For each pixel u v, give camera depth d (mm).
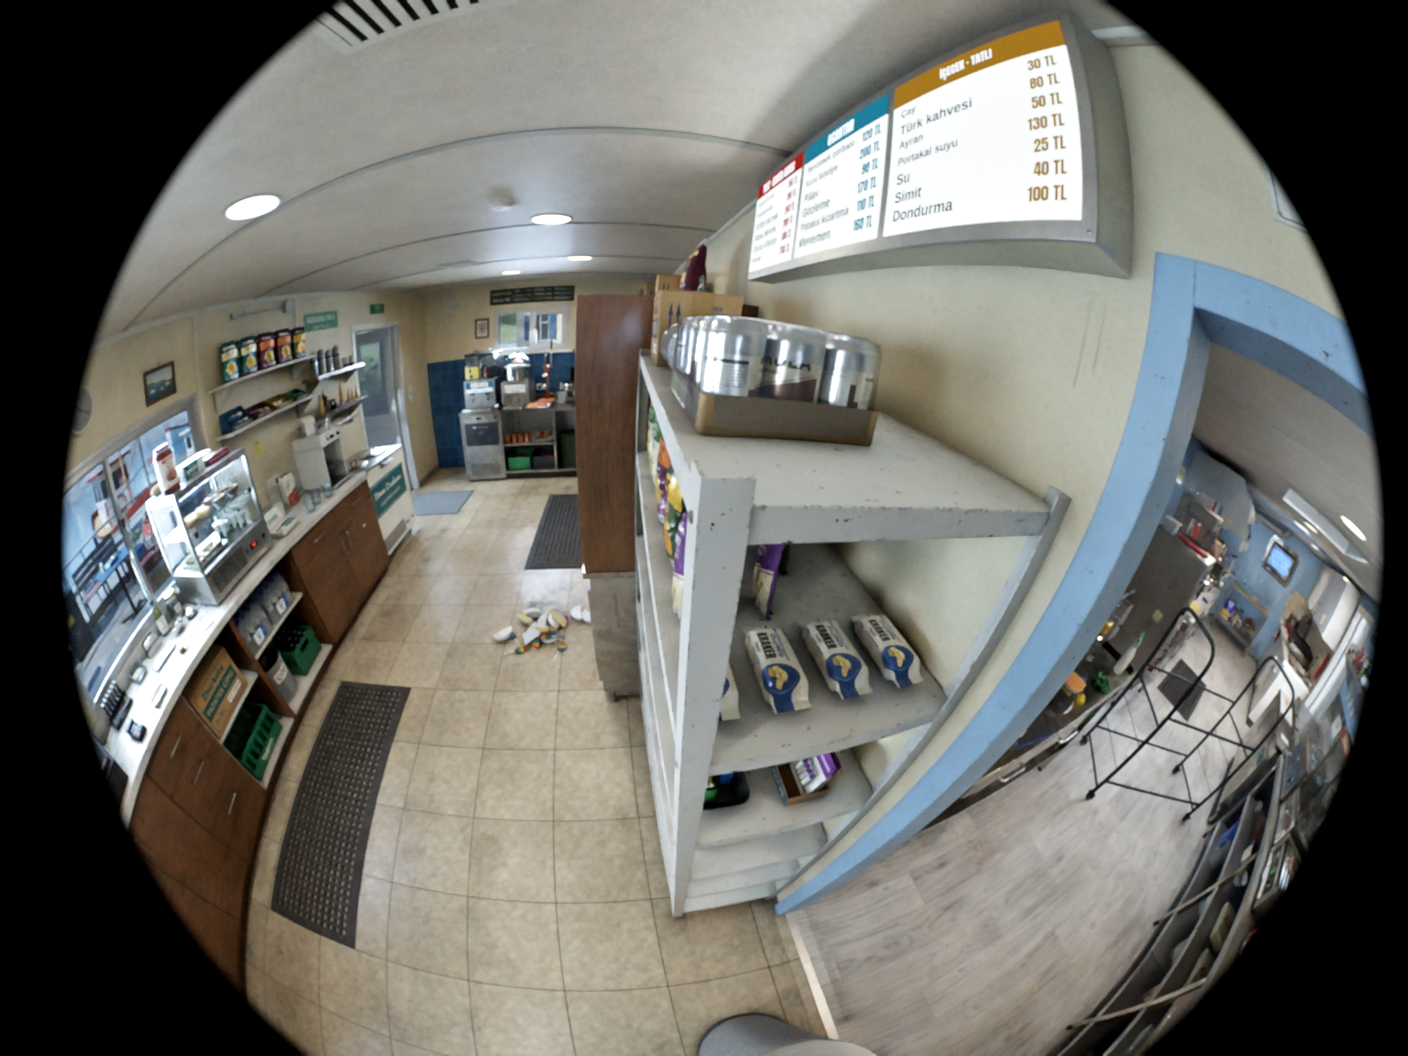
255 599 1245
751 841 853
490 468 4396
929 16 145
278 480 1602
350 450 2616
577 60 327
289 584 1508
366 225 866
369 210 740
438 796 1363
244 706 1008
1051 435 357
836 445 416
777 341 368
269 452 1535
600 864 1299
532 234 1713
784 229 821
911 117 328
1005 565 441
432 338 3841
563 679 2173
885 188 443
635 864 1328
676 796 477
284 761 1091
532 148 681
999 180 252
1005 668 431
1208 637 932
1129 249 183
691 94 488
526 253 2243
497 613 2555
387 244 1223
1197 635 2849
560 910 1076
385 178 567
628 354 1233
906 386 616
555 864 1254
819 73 369
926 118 304
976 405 471
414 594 2549
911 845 1435
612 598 1725
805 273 850
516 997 680
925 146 331
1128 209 158
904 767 597
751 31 270
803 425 404
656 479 879
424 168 608
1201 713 1755
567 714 1968
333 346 2080
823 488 298
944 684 546
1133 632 1975
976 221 308
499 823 1350
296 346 1485
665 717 834
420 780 1398
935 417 557
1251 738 920
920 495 315
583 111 529
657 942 1031
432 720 1717
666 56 347
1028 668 389
